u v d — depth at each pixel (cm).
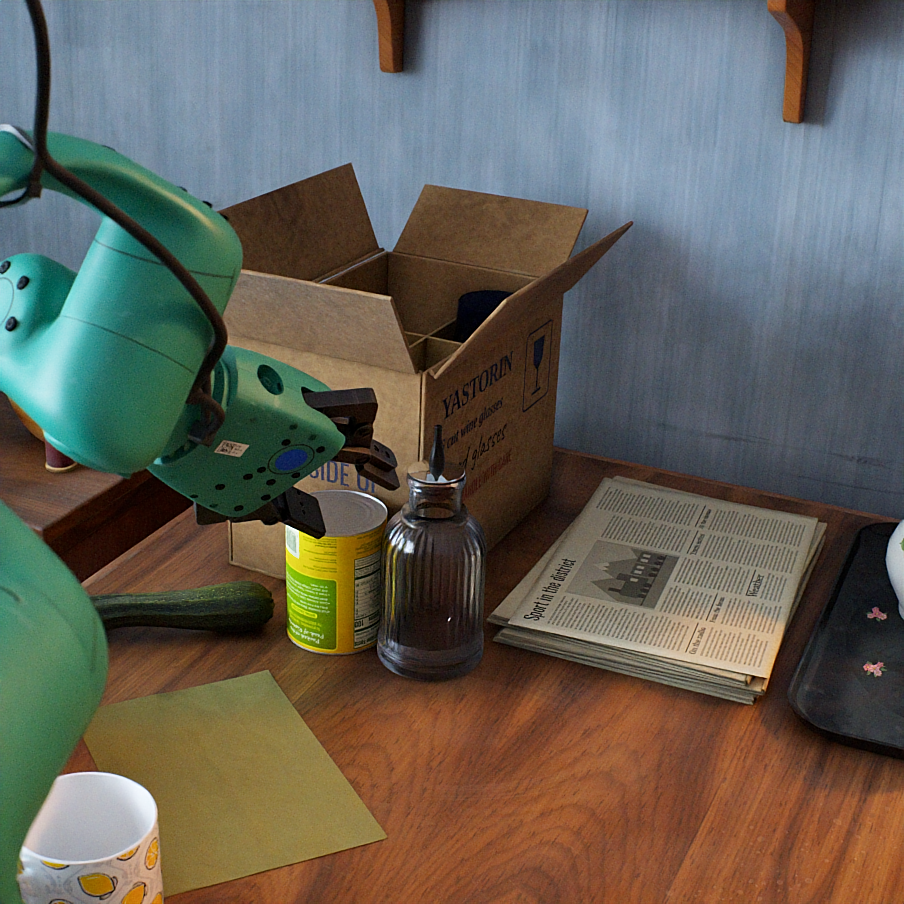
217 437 84.1
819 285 132.3
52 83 159.3
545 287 110.8
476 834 89.7
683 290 138.0
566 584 115.7
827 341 134.0
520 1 134.1
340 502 109.3
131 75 154.6
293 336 108.0
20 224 168.5
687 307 138.5
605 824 91.1
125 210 68.4
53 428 68.3
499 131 139.8
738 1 125.8
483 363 114.6
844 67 124.1
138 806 79.6
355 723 100.4
